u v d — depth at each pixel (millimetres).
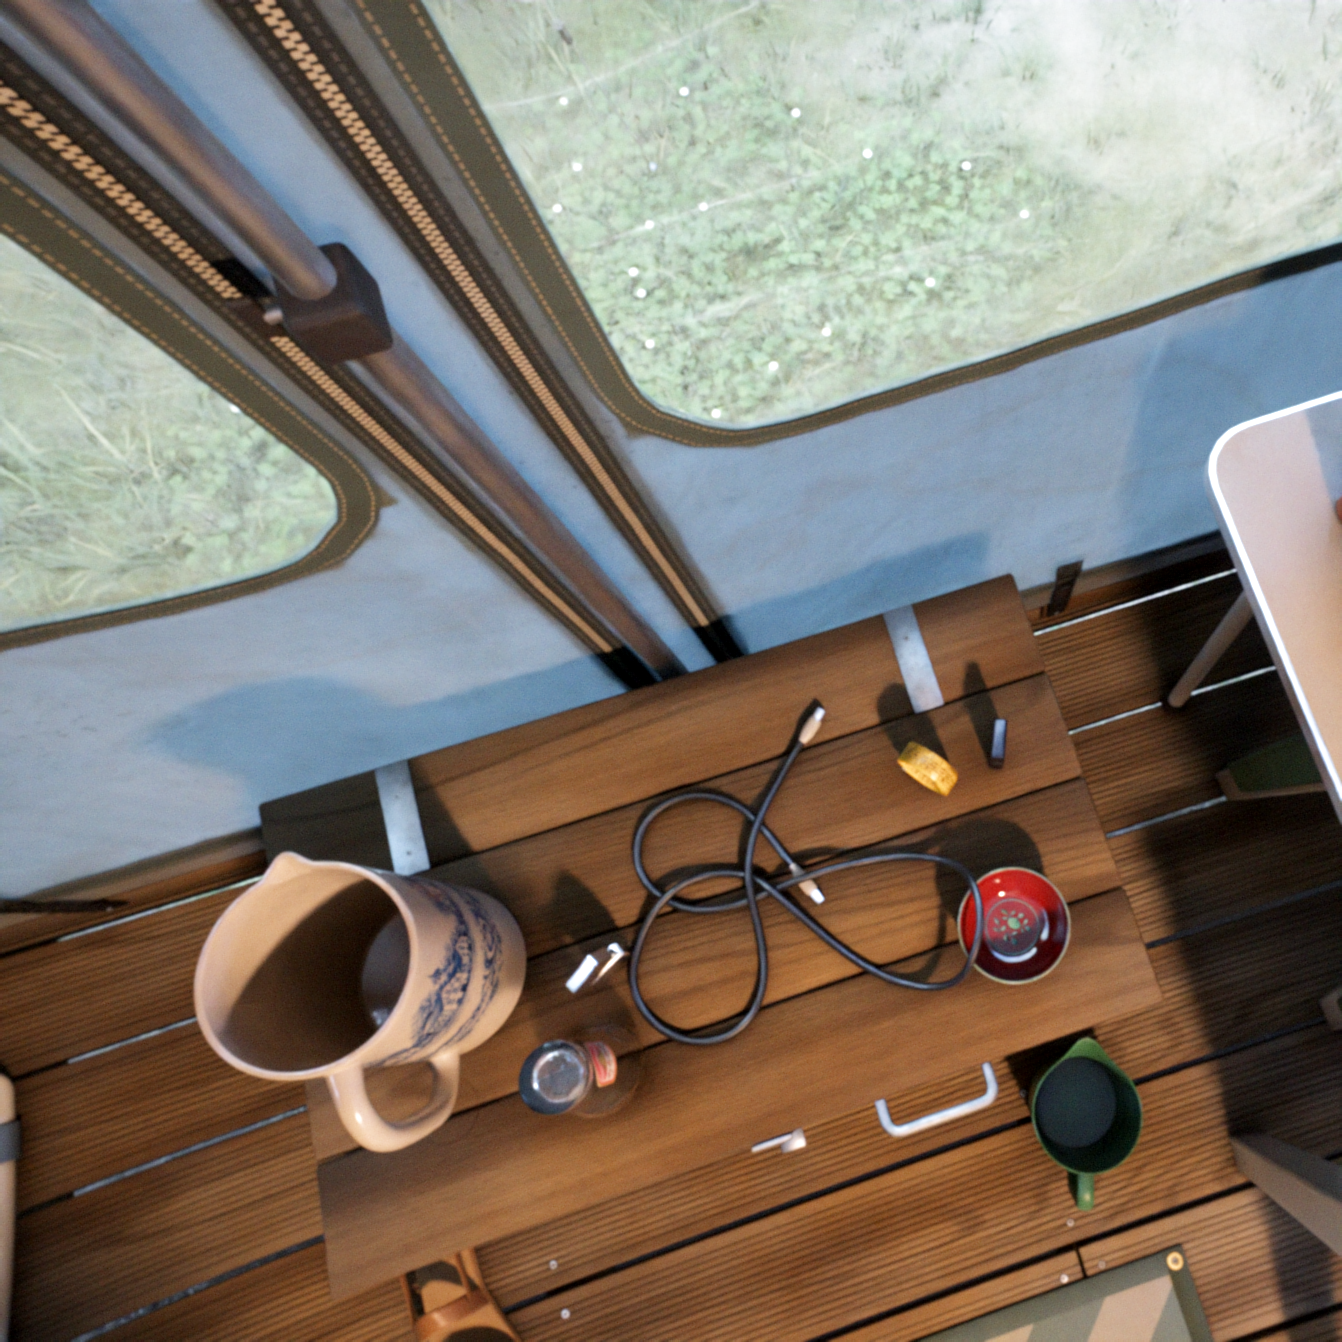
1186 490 1301
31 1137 1458
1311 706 821
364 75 508
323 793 1101
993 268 2244
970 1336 1380
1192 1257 1400
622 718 1115
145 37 474
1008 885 1055
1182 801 1531
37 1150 1454
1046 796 1091
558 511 883
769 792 1087
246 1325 1403
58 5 421
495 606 1014
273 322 568
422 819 1094
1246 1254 1400
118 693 972
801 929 1064
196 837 1354
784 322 2235
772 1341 1385
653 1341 1388
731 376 2201
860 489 1027
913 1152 1431
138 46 476
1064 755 1100
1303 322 1011
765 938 1063
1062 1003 1045
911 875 1074
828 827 1086
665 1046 1041
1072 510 1227
